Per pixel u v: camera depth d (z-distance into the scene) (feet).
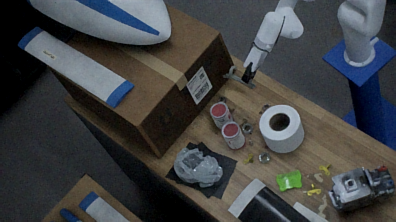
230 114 9.182
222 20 14.161
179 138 9.420
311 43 13.239
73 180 13.196
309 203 8.405
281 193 8.577
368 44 9.206
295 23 8.565
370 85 9.801
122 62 9.221
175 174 9.142
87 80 9.163
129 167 11.135
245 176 8.839
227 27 14.029
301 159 8.736
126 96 8.908
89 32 9.077
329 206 8.312
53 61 9.518
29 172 13.591
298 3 13.823
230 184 8.842
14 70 14.081
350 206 7.920
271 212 8.403
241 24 13.965
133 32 8.798
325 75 12.784
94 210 10.261
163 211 12.304
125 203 12.610
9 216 13.194
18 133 14.178
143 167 9.887
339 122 8.849
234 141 8.888
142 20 8.754
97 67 9.268
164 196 10.813
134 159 9.908
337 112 12.319
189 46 9.032
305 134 8.901
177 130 9.321
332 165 8.573
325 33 13.265
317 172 8.583
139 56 9.187
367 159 8.481
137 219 10.027
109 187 12.884
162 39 8.853
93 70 9.240
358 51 9.201
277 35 8.641
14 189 13.485
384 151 8.471
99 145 13.440
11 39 13.647
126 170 11.802
